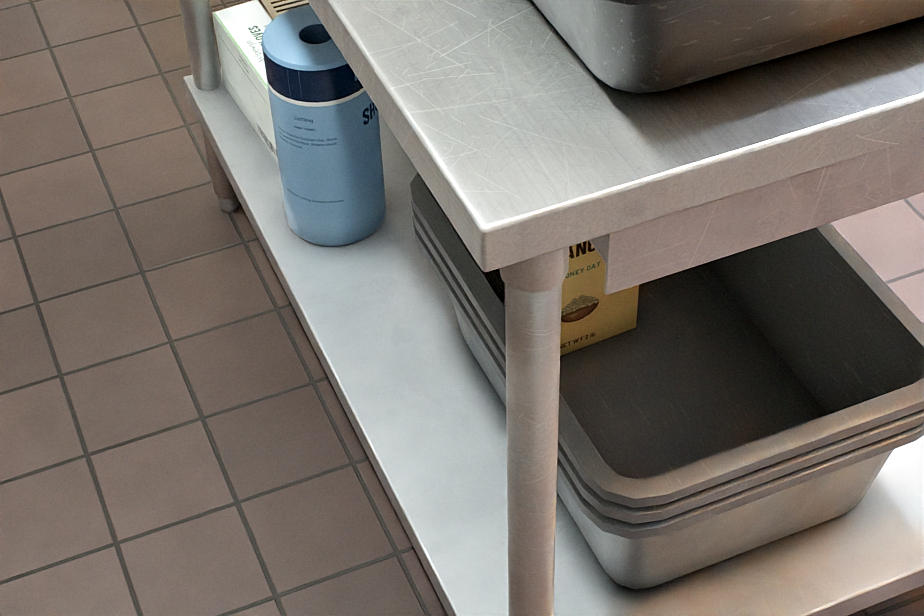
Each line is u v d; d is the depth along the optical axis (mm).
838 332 1639
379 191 1964
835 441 1464
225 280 2281
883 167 1251
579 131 1060
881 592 1596
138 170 2469
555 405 1197
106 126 2553
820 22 1092
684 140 1050
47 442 2066
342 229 1956
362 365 1826
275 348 2178
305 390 2120
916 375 1525
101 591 1892
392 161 2095
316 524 1956
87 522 1968
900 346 1546
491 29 1150
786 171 1072
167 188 2435
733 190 1062
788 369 1731
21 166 2485
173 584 1896
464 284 1607
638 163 1034
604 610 1573
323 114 1827
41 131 2548
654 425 1679
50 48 2717
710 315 1796
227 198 2371
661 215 1050
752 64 1100
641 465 1640
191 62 2198
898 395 1472
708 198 1057
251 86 2078
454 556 1626
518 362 1153
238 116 2176
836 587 1585
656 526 1431
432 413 1769
